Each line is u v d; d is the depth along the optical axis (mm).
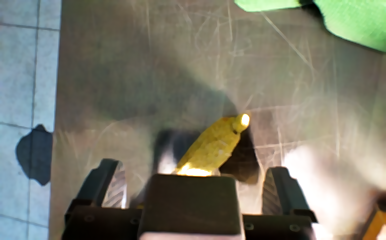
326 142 233
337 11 189
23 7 1183
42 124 1214
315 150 235
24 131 1234
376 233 206
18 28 1196
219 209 129
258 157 244
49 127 1209
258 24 235
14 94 1228
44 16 1168
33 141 1230
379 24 191
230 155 236
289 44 232
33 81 1204
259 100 240
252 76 239
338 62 226
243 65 240
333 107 230
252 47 237
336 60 226
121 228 152
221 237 118
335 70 227
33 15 1177
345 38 223
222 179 146
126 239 147
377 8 187
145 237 118
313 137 234
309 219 162
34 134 1226
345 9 188
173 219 124
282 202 184
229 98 244
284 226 157
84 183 192
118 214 160
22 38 1197
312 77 231
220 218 125
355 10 188
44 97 1201
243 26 237
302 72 232
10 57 1216
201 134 239
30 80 1207
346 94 227
